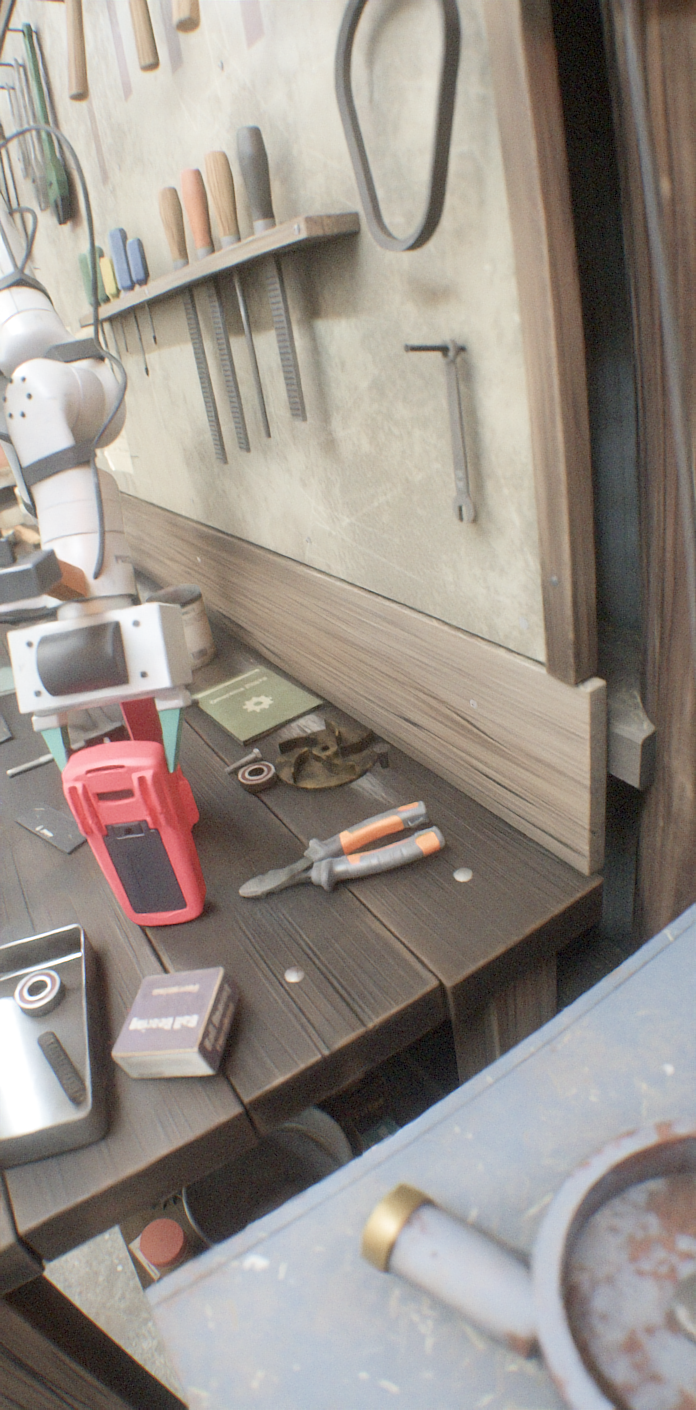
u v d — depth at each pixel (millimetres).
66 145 526
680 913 603
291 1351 303
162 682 568
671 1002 448
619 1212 328
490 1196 360
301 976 582
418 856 664
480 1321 277
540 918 598
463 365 528
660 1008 446
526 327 450
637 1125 380
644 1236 315
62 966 620
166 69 715
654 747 564
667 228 387
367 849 711
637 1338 276
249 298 761
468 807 743
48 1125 446
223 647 1195
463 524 603
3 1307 456
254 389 833
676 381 375
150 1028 513
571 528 494
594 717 558
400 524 683
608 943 924
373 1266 311
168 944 635
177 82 706
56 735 599
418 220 502
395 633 760
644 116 322
